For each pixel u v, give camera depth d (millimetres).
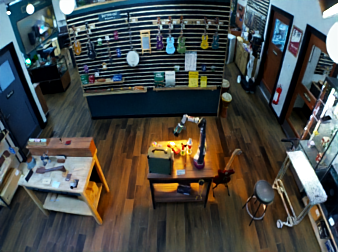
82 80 3738
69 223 2697
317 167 2435
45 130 4349
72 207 2661
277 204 2761
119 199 3023
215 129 4096
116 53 3461
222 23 3122
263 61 4917
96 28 3216
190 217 2772
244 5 5871
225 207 2840
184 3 2972
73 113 4779
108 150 3796
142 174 3364
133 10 3050
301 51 3057
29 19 6380
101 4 2975
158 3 2982
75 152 2434
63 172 2249
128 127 4263
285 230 2442
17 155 3362
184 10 3045
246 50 5246
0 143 2606
